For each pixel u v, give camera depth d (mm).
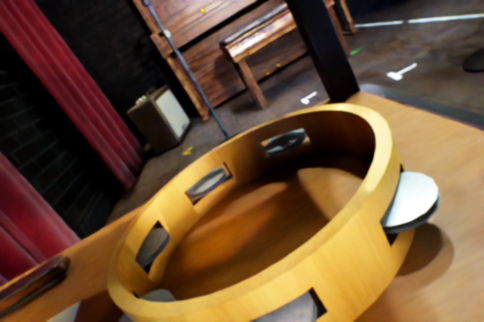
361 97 368
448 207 180
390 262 159
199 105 2866
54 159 1844
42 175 1677
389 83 1575
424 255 163
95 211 1936
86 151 2228
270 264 215
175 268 268
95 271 340
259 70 3054
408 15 2437
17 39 1788
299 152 310
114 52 3157
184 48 2908
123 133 2559
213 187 313
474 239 156
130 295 180
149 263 266
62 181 1806
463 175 194
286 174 307
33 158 1681
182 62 1817
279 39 2981
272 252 224
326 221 222
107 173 2343
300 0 344
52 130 1978
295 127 296
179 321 148
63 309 306
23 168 1575
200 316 143
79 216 1783
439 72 1403
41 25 2133
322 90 1996
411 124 269
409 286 153
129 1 3025
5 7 1793
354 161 266
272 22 2112
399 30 2231
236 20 2882
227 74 3031
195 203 319
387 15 2782
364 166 253
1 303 357
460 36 1612
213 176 318
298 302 144
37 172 1653
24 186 1255
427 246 166
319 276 140
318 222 226
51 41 2163
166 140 2649
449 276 147
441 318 134
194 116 3370
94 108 2310
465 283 141
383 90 1529
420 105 1242
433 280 150
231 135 2170
